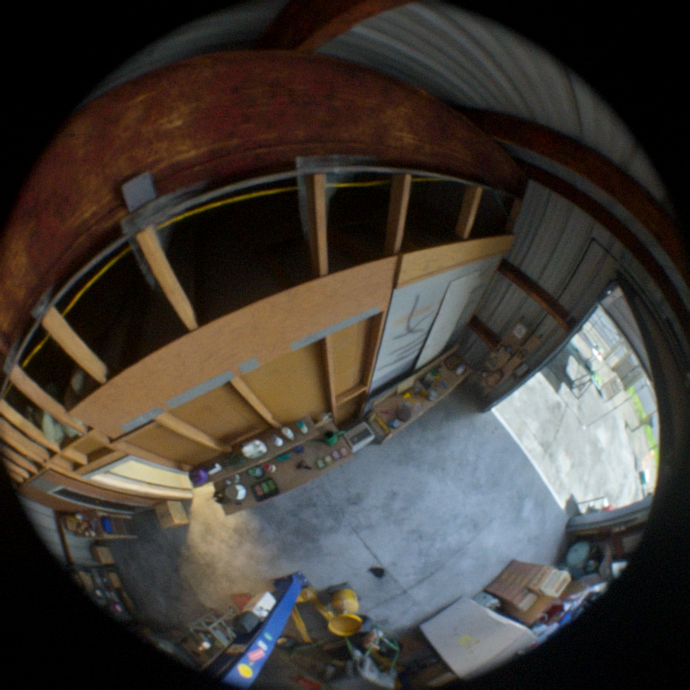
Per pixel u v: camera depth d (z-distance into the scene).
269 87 0.288
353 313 1.204
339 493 2.520
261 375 1.306
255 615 0.567
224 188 0.456
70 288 1.415
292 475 1.973
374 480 2.639
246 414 1.536
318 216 0.685
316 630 0.906
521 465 2.476
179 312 0.627
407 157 0.759
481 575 1.332
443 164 0.863
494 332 2.742
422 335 2.081
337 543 2.029
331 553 1.922
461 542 1.850
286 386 1.564
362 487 2.576
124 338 0.888
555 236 1.307
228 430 1.560
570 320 1.512
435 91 0.540
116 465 0.799
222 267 1.621
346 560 1.850
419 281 1.336
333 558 1.869
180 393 0.862
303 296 0.917
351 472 2.721
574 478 1.914
